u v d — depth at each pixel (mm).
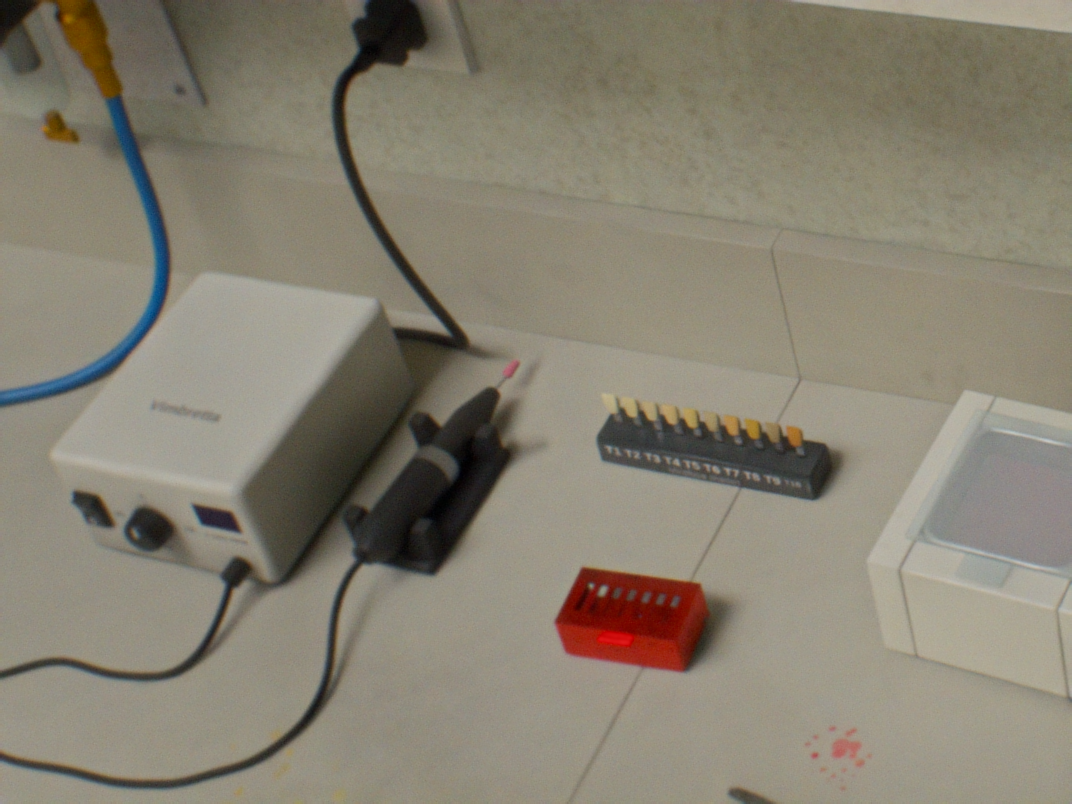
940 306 1215
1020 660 1093
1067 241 1178
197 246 1399
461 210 1293
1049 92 1115
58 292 1423
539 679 1149
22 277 1438
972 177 1170
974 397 1166
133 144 1300
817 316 1253
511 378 1319
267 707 1154
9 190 1426
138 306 1405
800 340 1271
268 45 1283
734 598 1175
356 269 1362
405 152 1305
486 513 1240
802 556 1192
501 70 1233
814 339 1266
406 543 1218
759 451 1225
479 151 1283
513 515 1237
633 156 1244
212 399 1215
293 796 1110
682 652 1132
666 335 1307
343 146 1186
